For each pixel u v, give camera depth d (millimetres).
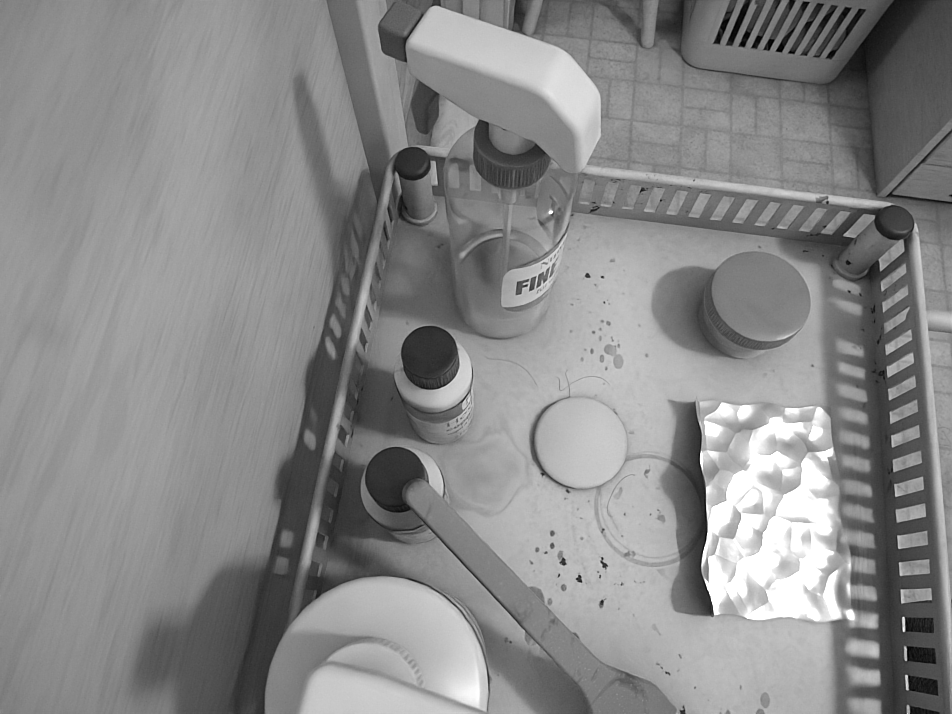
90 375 179
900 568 356
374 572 365
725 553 367
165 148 200
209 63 219
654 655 351
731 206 412
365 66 359
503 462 386
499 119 255
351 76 368
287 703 200
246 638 328
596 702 307
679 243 434
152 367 210
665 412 396
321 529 345
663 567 366
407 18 246
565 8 1491
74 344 170
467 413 355
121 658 213
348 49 350
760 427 392
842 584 362
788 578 363
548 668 349
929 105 1179
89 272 173
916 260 377
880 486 381
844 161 1356
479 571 281
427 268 427
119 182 180
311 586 339
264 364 305
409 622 207
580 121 242
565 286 423
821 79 1401
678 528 373
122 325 190
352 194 416
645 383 402
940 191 1280
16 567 159
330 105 350
